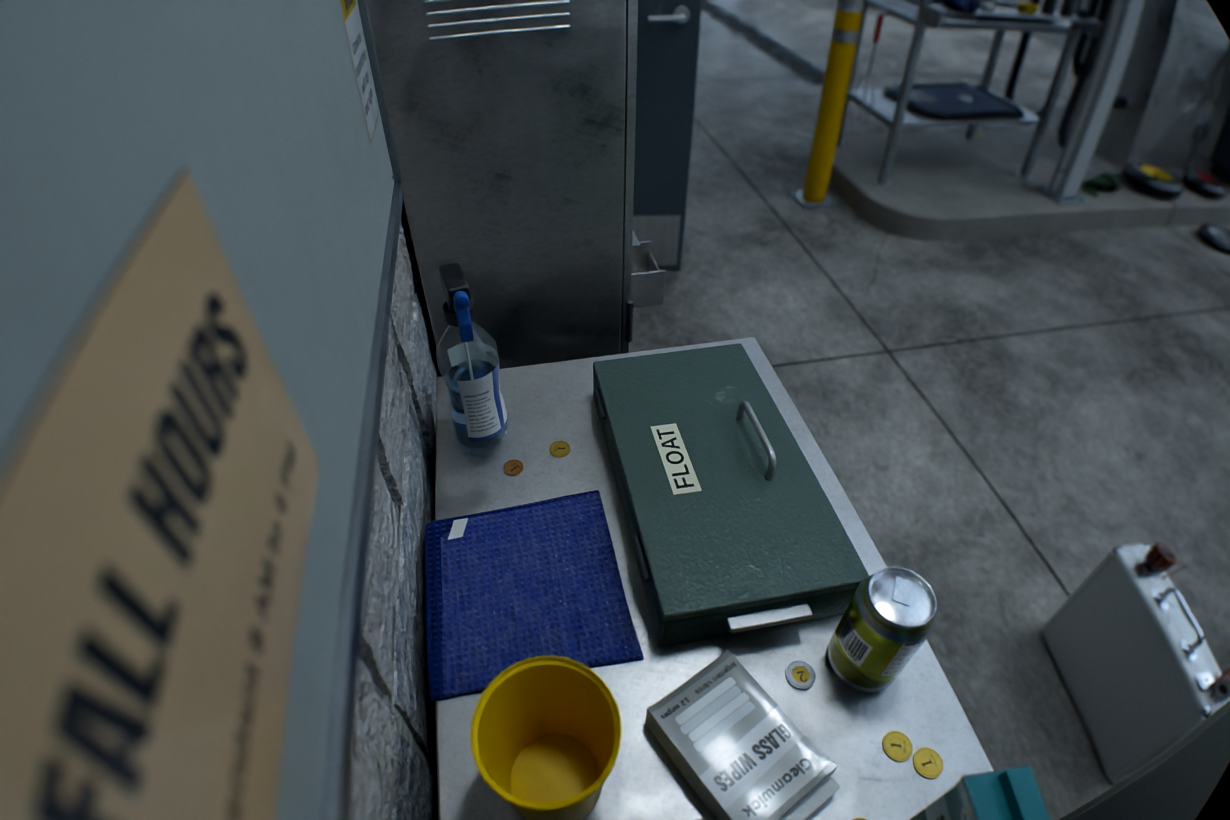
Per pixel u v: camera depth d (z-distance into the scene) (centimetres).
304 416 29.7
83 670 12.2
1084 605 132.3
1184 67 284.3
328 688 27.6
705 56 516.8
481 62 76.4
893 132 286.6
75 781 11.2
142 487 15.6
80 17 14.4
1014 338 233.8
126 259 16.0
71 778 11.1
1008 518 174.7
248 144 26.1
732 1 684.9
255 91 27.5
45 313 12.8
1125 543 165.4
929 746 51.9
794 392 216.5
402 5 70.7
